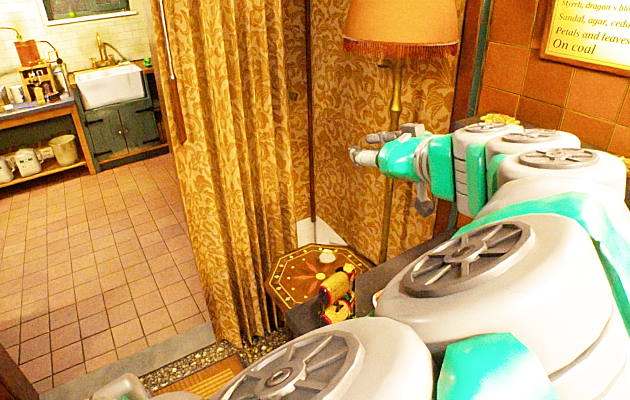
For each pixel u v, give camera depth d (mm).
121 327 1888
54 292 2096
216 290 1620
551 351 94
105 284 2166
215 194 1447
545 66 713
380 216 1383
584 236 108
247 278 1625
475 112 889
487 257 121
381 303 137
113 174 3447
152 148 3691
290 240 1691
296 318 791
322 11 1291
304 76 1473
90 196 3092
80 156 3502
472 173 334
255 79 1280
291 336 1602
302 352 120
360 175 1405
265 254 1651
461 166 366
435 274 128
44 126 3505
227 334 1758
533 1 688
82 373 1640
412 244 1282
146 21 1178
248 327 1710
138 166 3585
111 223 2731
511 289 97
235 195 1411
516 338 90
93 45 3454
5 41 3023
